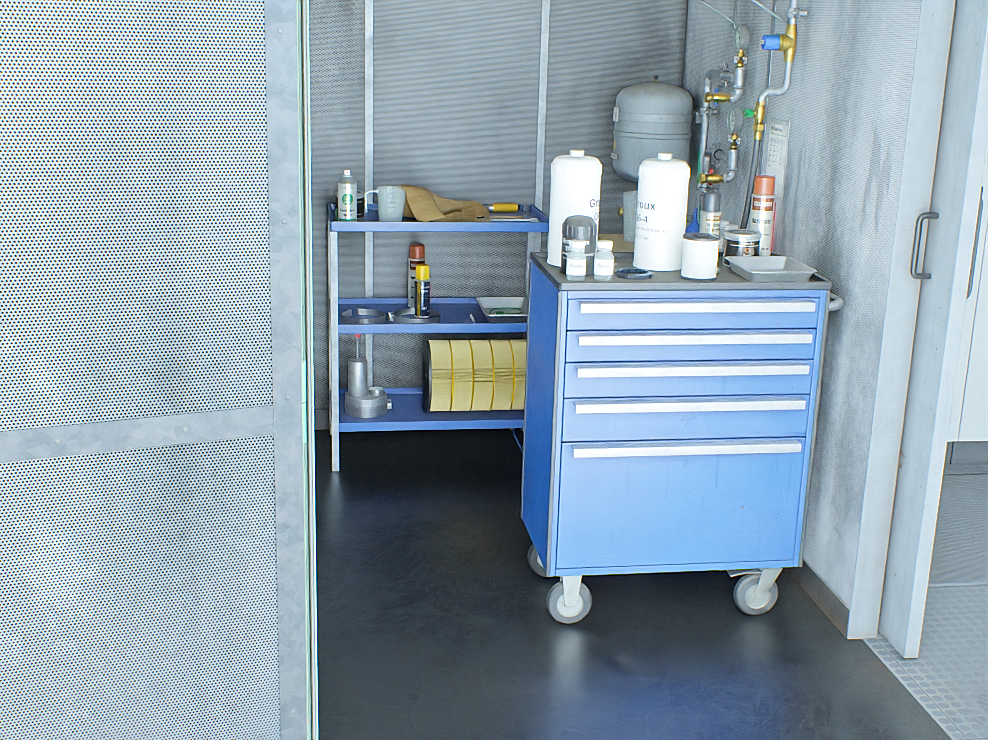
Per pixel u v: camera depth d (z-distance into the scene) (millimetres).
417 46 4568
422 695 3018
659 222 3274
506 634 3329
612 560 3313
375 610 3442
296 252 1642
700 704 3014
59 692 1673
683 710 2985
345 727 2873
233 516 1707
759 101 3599
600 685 3087
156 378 1614
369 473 4468
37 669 1653
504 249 4827
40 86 1466
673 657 3234
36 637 1641
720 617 3459
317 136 4604
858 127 3248
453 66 4607
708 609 3504
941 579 3727
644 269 3333
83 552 1636
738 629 3393
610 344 3108
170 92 1527
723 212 4305
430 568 3714
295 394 1694
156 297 1586
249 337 1649
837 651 3289
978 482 4538
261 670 1786
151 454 1638
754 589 3453
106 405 1597
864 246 3223
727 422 3251
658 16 4667
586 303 3074
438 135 4669
